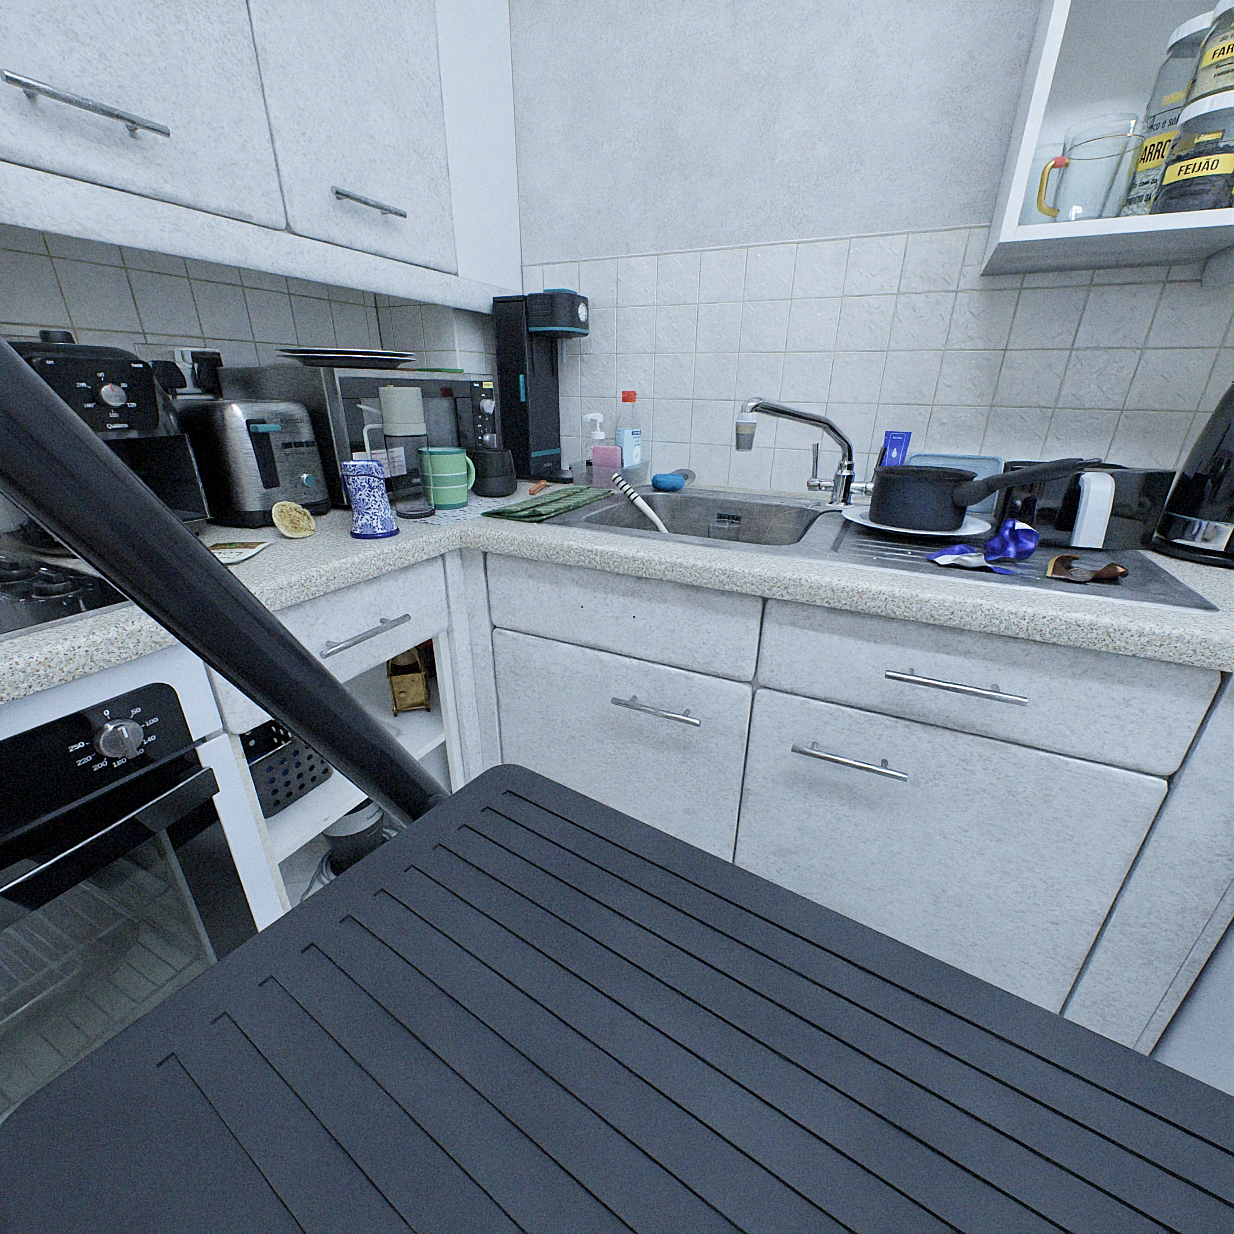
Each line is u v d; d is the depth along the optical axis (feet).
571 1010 0.538
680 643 2.881
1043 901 2.525
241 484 2.920
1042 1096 0.478
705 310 4.128
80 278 2.990
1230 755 2.038
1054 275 3.254
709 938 0.611
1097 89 2.902
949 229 3.387
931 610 2.246
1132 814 2.245
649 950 0.597
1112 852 2.327
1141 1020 2.520
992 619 2.162
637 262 4.217
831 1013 0.539
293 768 2.968
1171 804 2.174
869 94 3.349
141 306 3.241
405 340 4.601
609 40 3.826
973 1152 0.442
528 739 3.625
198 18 2.438
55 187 2.142
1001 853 2.533
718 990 0.558
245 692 0.642
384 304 4.569
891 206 3.484
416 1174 0.425
